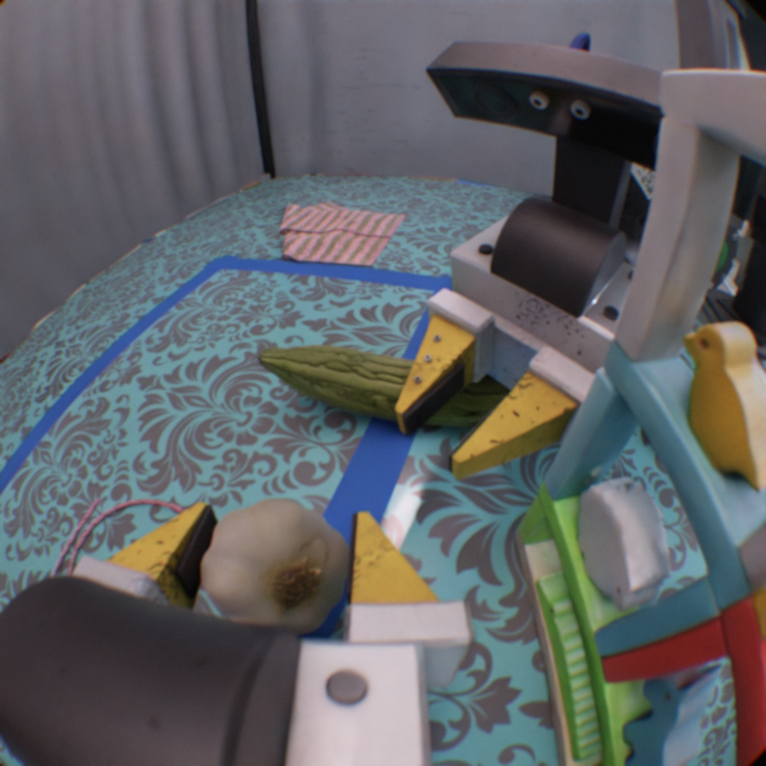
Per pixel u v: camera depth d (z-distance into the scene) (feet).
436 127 1.951
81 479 0.602
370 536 0.321
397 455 0.644
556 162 0.346
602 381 0.269
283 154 2.394
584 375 0.355
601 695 0.209
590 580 0.301
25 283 1.064
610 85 0.197
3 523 0.482
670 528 0.467
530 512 0.445
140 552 0.266
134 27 0.871
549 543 0.465
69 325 1.117
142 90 1.208
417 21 1.406
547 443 0.405
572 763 0.205
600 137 0.265
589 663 0.250
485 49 0.284
